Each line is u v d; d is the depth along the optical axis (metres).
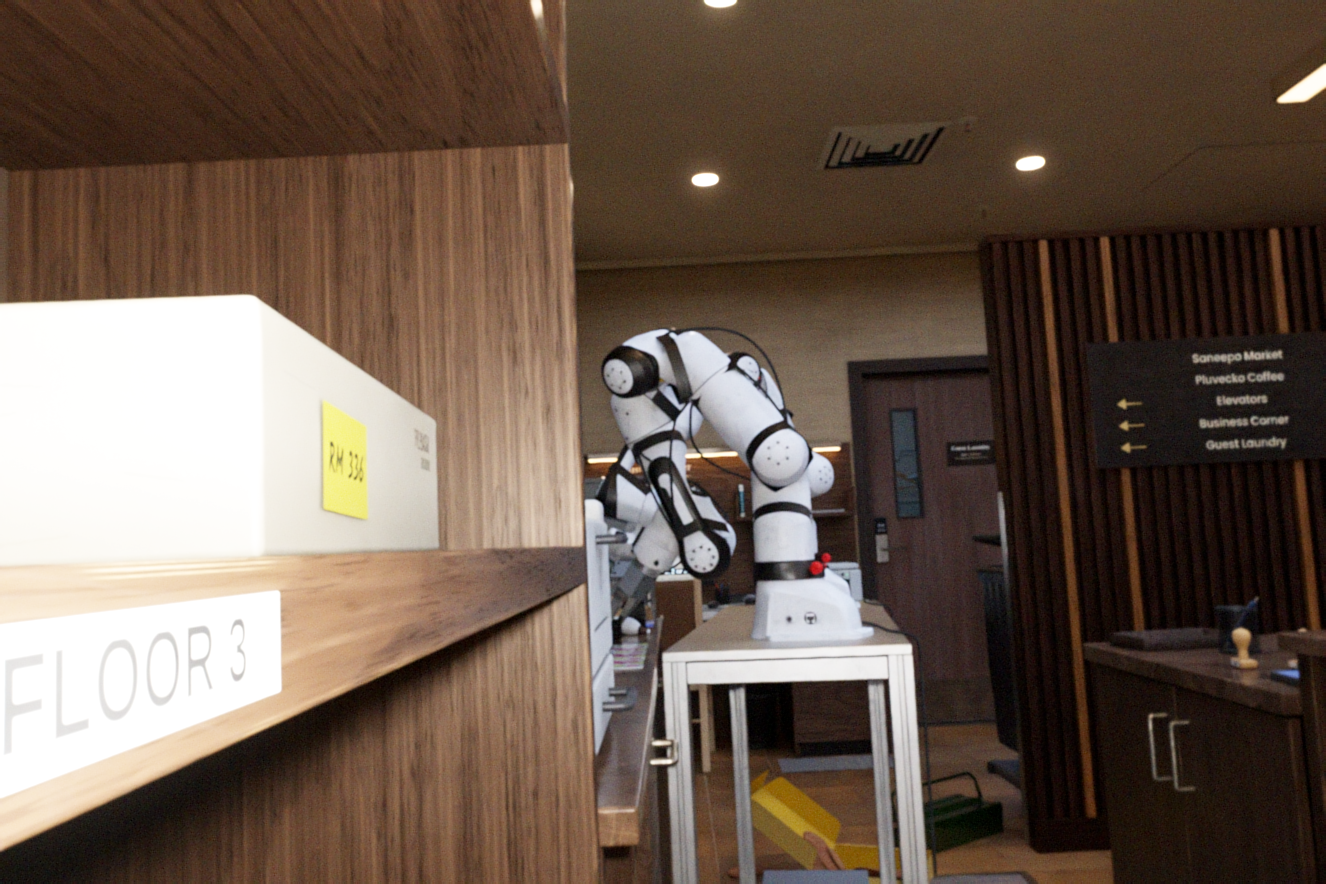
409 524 0.612
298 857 0.775
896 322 6.126
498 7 0.611
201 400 0.355
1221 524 3.638
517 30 0.640
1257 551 3.628
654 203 5.157
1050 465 3.691
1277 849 1.815
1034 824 3.558
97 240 0.820
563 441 0.802
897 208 5.427
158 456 0.352
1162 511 3.643
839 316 6.132
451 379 0.808
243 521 0.352
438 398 0.806
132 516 0.350
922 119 4.267
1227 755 1.966
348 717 0.784
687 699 1.768
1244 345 3.679
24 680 0.106
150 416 0.353
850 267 6.158
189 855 0.776
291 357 0.399
